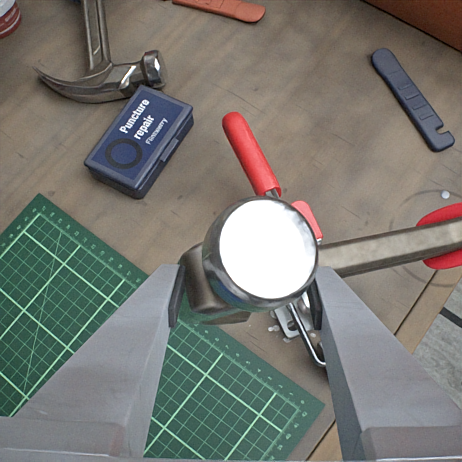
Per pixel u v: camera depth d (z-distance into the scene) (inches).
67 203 20.91
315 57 22.60
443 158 20.59
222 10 23.44
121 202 20.78
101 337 5.89
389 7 22.70
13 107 22.71
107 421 4.47
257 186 17.70
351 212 20.04
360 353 5.58
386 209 20.00
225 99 22.12
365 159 20.77
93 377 5.12
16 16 23.91
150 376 5.64
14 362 18.70
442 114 21.28
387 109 21.50
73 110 22.43
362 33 22.92
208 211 20.42
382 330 6.07
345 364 5.38
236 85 22.33
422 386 4.97
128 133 20.61
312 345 17.38
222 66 22.72
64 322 19.10
